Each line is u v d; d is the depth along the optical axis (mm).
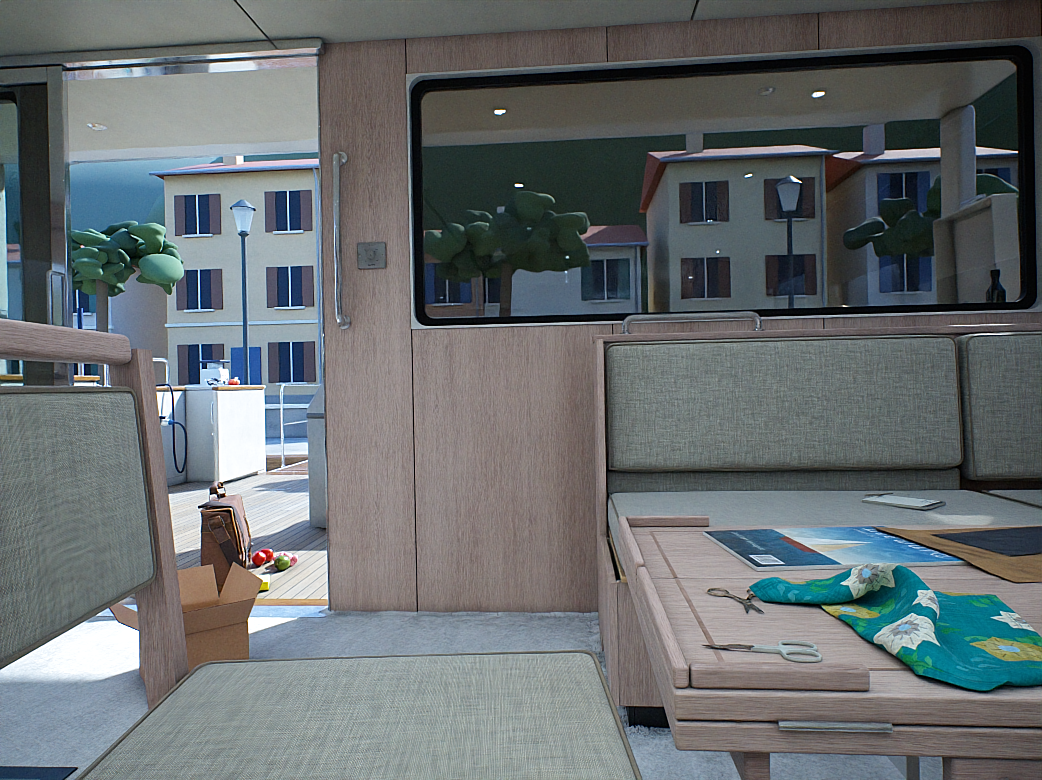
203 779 515
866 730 509
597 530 2108
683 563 895
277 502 4671
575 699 627
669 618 689
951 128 3528
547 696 634
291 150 3921
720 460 1994
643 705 1487
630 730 1517
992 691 517
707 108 3408
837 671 521
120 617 1673
